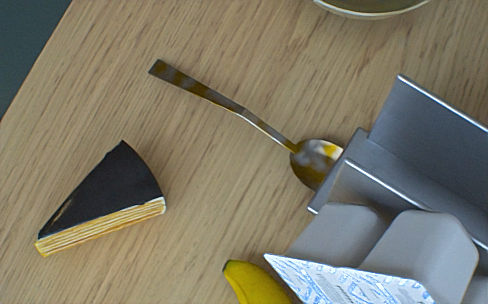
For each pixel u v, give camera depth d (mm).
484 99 681
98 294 635
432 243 491
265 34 702
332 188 580
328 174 644
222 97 667
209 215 654
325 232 548
